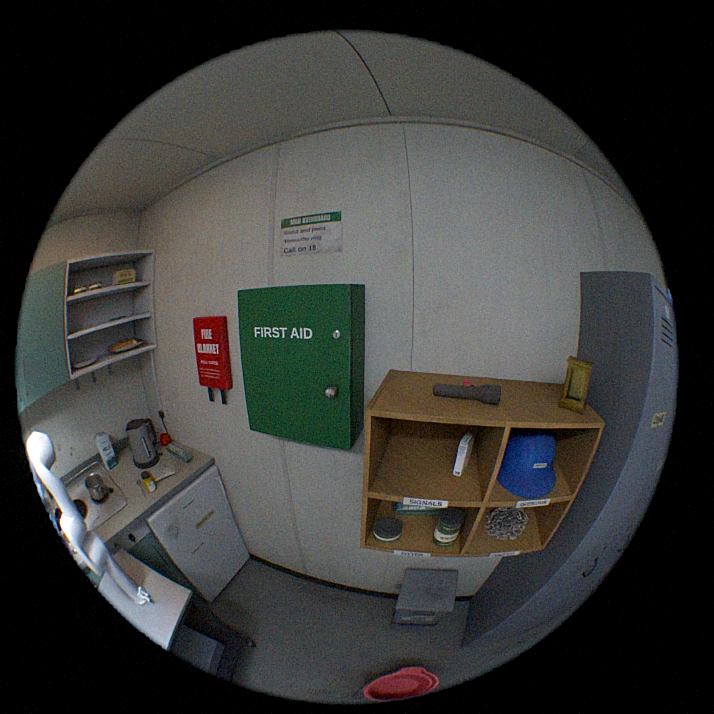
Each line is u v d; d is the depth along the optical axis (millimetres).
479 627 657
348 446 811
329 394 749
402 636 875
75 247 641
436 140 617
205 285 1015
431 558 1028
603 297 446
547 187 533
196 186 917
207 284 1011
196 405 1204
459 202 670
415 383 738
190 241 992
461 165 624
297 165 778
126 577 350
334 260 837
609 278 392
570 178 467
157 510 841
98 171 351
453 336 787
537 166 516
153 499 851
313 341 760
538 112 256
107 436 945
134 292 1178
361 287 794
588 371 449
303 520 1180
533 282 660
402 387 710
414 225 735
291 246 862
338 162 738
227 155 814
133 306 1205
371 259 803
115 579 288
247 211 879
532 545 554
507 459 632
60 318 538
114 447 1077
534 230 609
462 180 642
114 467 958
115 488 815
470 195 650
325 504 1104
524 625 480
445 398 631
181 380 1201
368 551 1120
